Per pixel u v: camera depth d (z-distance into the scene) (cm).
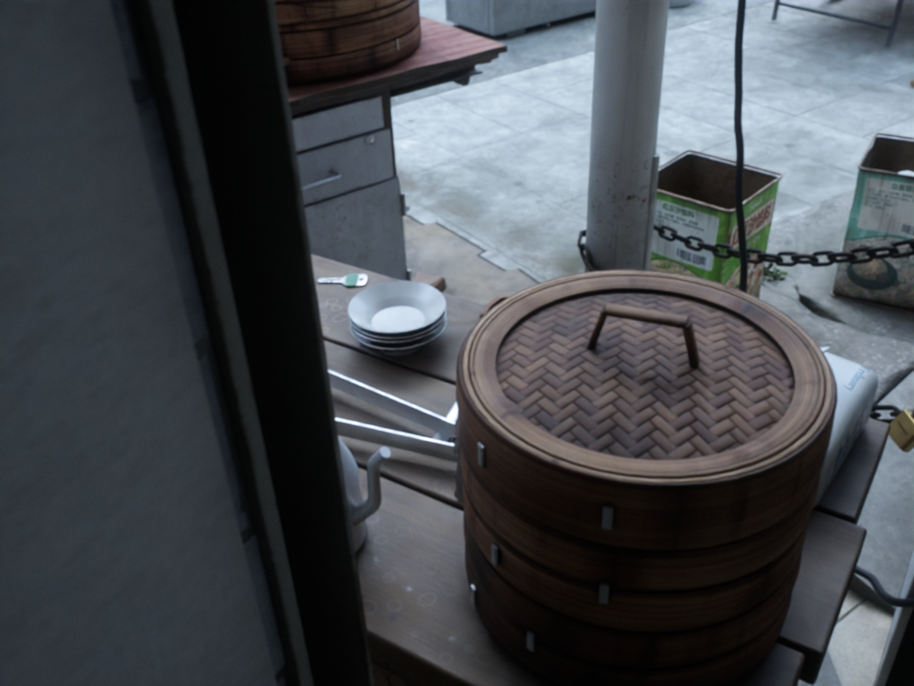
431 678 56.5
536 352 52.0
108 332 29.8
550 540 47.0
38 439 28.6
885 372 192.7
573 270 251.0
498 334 53.8
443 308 82.6
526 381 50.0
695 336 52.2
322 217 188.3
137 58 27.9
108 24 26.7
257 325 40.6
